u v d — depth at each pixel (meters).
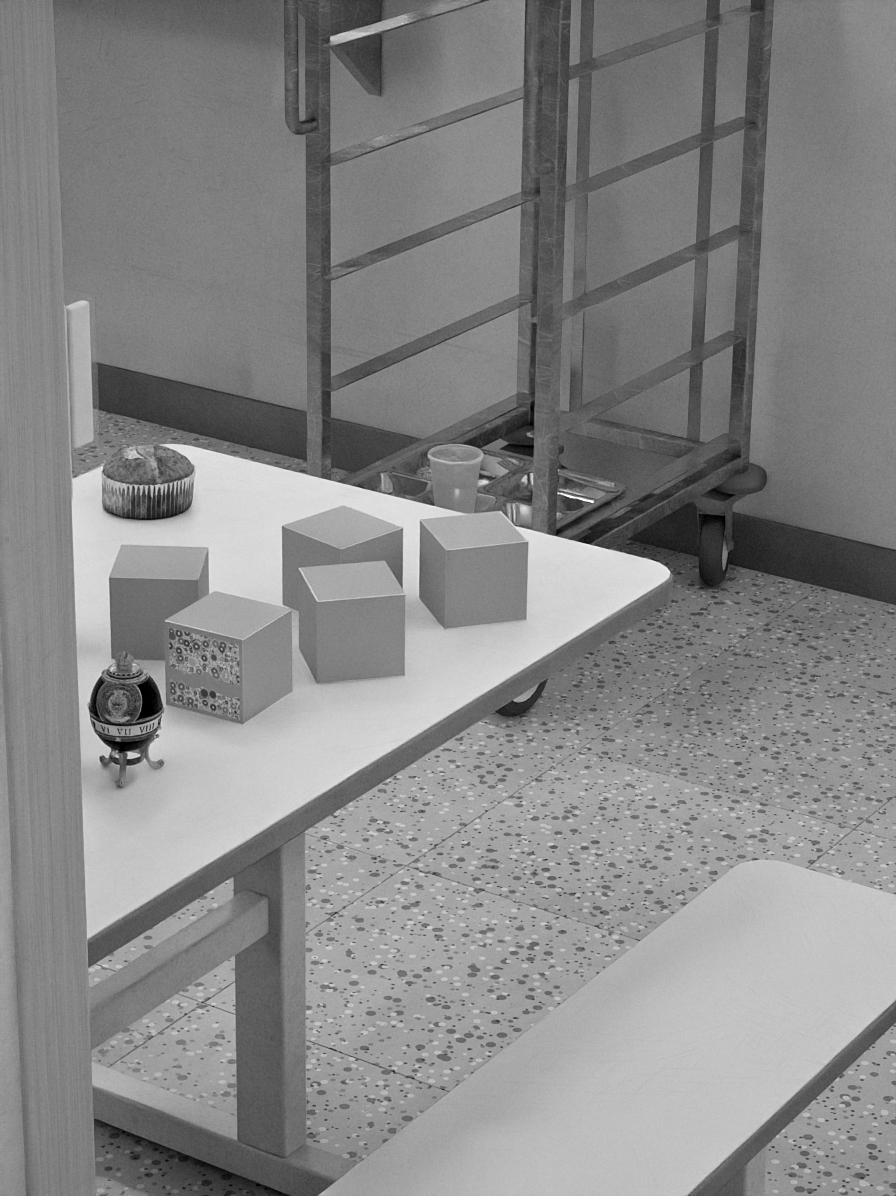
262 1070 3.034
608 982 2.709
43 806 1.603
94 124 5.106
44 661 1.576
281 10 4.821
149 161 5.065
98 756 2.492
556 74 3.811
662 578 2.857
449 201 4.759
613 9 4.491
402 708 2.584
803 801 3.928
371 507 3.017
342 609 2.607
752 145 4.303
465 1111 2.512
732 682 4.266
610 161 4.575
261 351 5.061
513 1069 2.573
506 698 2.646
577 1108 2.519
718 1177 2.443
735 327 4.411
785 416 4.546
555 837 3.826
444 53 4.678
